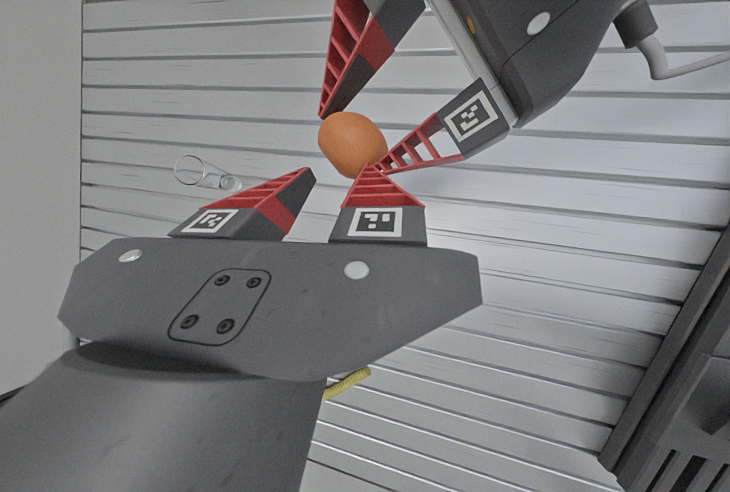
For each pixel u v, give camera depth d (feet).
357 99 0.708
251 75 0.775
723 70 0.522
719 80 0.525
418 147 0.688
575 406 0.687
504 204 0.674
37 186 0.903
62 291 1.057
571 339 0.665
